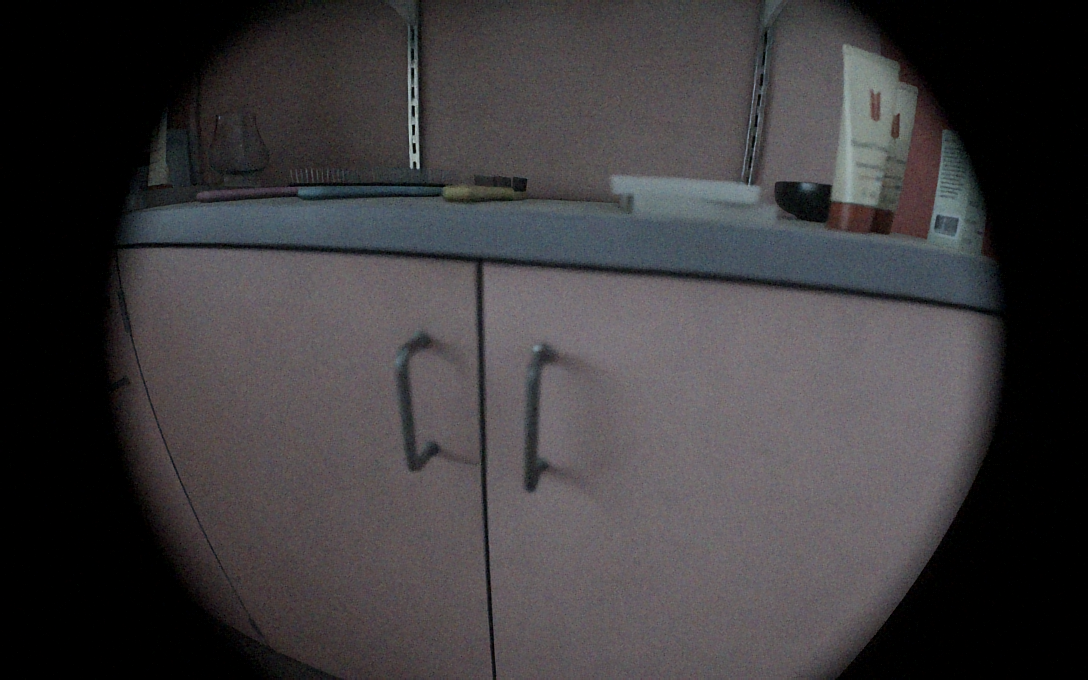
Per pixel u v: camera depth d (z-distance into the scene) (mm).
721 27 430
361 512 362
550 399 284
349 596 422
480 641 408
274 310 298
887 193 295
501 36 474
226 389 339
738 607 328
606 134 497
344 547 388
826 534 287
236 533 425
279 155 575
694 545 310
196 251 293
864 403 246
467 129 521
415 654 445
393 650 452
